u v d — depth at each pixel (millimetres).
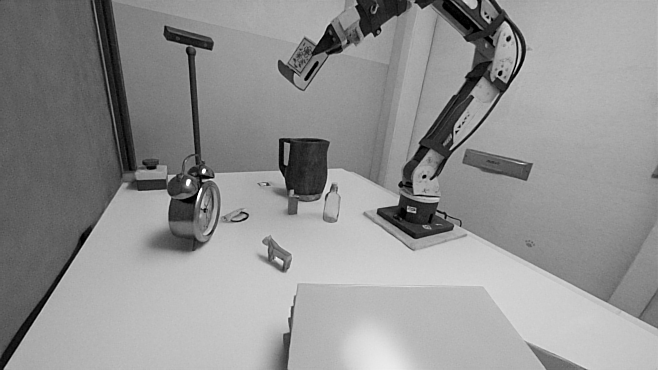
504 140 1139
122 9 903
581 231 934
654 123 771
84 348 273
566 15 928
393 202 802
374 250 522
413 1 459
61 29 432
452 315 263
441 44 1378
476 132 1246
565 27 932
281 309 352
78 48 511
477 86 524
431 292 290
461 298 284
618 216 850
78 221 456
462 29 531
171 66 1025
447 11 521
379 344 232
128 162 740
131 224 517
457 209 1365
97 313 315
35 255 320
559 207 985
